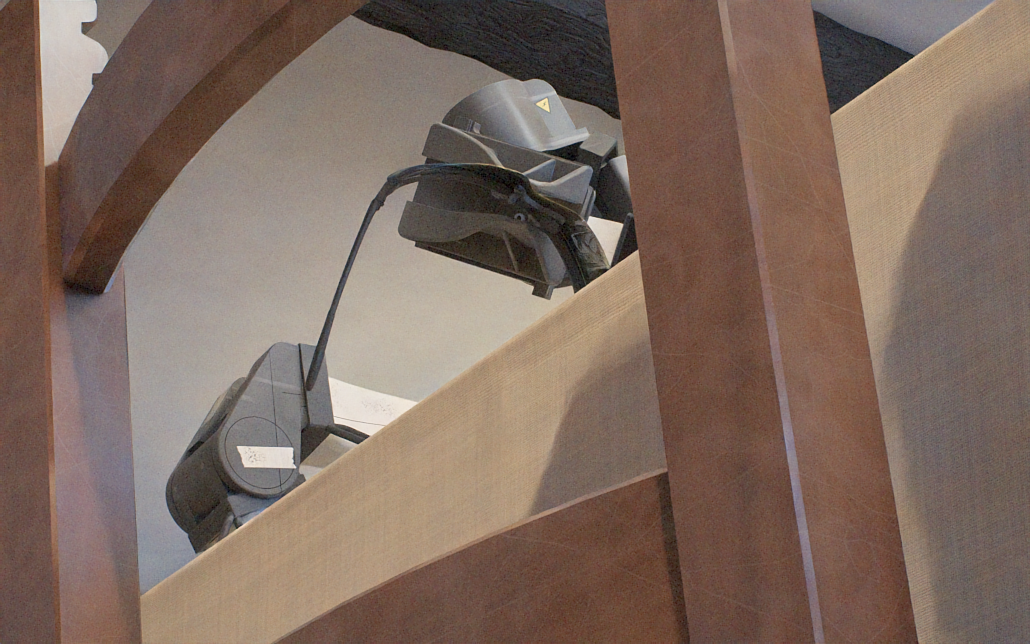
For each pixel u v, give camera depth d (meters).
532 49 3.749
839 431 0.706
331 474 1.077
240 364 4.941
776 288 0.713
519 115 1.701
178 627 1.154
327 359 4.928
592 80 3.821
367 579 1.035
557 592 0.754
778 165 0.733
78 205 1.039
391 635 0.796
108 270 1.048
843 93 3.968
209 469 1.920
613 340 0.940
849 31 4.042
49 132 1.080
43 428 1.030
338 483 1.072
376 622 0.803
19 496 1.037
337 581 1.053
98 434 1.038
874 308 0.827
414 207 1.611
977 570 0.758
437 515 1.005
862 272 0.837
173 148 0.975
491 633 0.766
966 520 0.767
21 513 1.033
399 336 4.858
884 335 0.820
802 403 0.702
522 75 3.808
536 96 1.726
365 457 1.059
